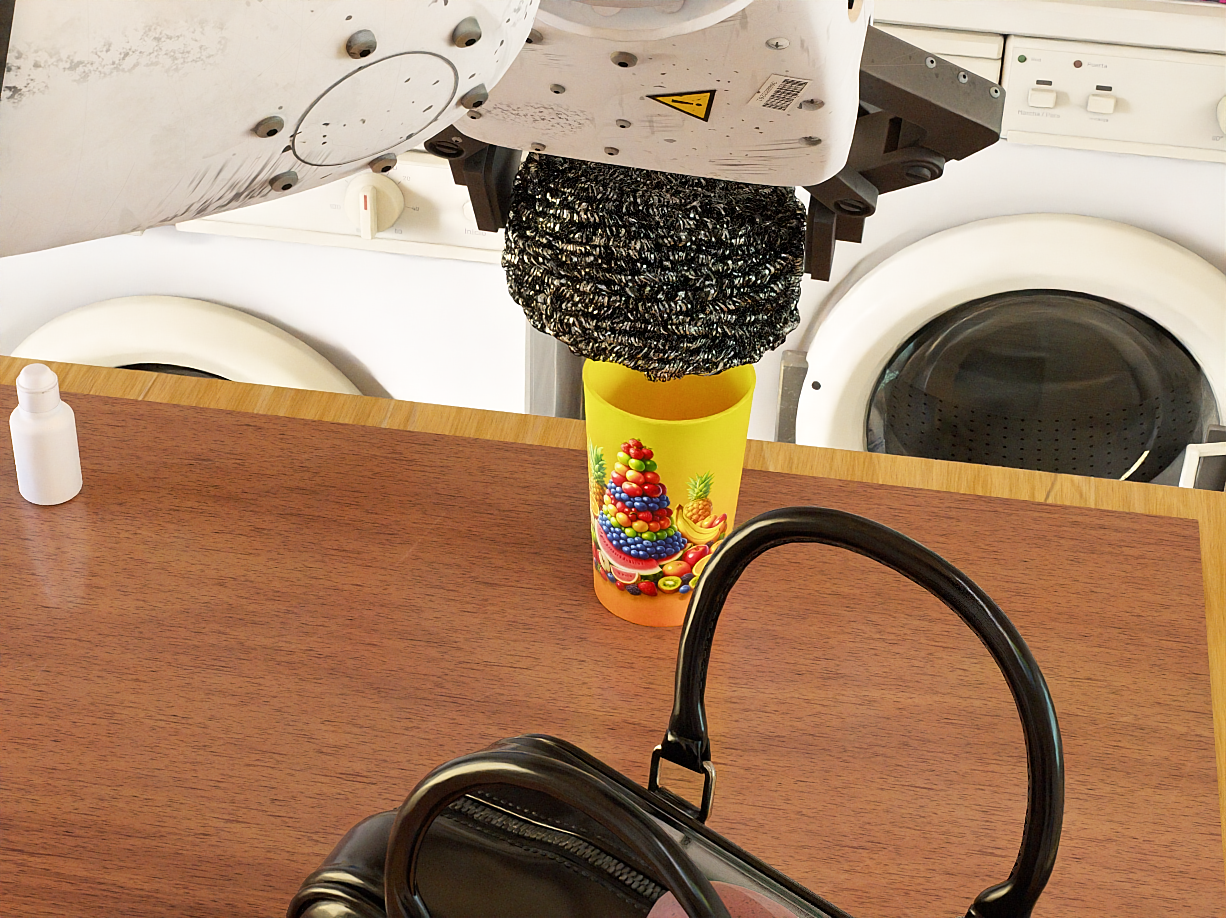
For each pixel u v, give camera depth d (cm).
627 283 60.8
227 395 131.1
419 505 123.0
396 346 198.9
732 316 62.0
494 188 61.9
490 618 115.7
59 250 198.6
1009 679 76.4
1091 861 103.4
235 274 197.3
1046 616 117.0
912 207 190.8
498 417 130.1
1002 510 124.1
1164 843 104.4
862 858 103.1
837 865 102.8
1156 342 236.5
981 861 103.2
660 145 55.8
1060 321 236.8
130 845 102.5
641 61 51.6
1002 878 102.4
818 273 62.9
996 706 111.5
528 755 69.4
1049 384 242.0
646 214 60.5
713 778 85.0
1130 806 106.3
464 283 194.3
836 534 79.7
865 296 192.9
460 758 71.4
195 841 102.8
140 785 105.6
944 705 111.5
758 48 50.5
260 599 116.4
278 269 196.3
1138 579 119.7
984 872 102.7
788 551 120.7
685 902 66.2
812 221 60.2
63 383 131.6
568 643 114.3
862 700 111.6
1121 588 119.0
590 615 116.1
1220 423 195.9
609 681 112.2
